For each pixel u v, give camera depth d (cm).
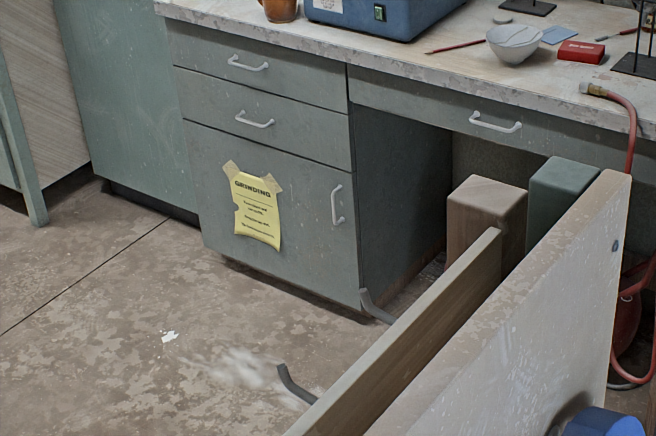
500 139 211.0
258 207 274.2
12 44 300.0
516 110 204.7
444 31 224.9
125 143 315.3
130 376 265.7
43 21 306.8
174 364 268.4
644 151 191.0
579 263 53.4
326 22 230.5
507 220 61.8
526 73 204.5
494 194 63.2
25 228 329.6
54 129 323.2
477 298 61.6
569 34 217.9
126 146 315.8
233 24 240.3
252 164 266.7
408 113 223.3
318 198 257.0
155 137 303.6
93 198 342.3
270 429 245.9
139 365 269.1
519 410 52.5
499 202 62.4
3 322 288.8
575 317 55.7
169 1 252.5
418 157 270.1
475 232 63.4
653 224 256.8
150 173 315.1
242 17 240.2
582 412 58.5
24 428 252.3
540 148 205.8
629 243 264.5
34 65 309.0
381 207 261.5
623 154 194.2
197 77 262.5
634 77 199.6
